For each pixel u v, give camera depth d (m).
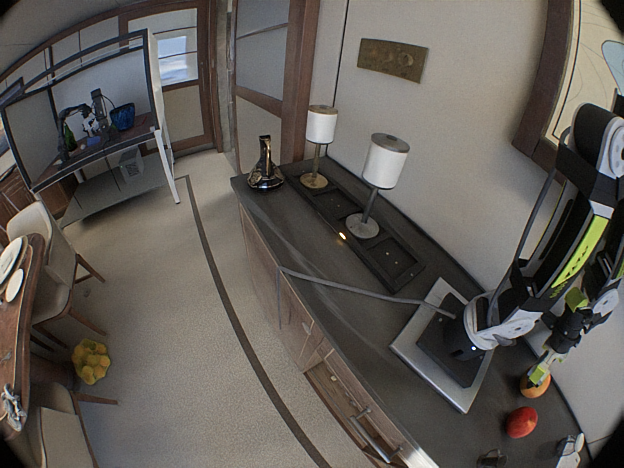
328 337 0.327
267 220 0.493
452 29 0.231
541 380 0.129
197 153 2.521
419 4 0.246
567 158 0.084
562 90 0.105
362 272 0.411
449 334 0.270
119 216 1.561
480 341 0.212
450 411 0.205
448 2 0.194
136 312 0.996
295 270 0.402
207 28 1.505
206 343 0.972
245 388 0.833
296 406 0.795
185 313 1.074
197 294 1.178
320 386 0.786
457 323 0.260
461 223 0.403
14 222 0.370
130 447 0.397
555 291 0.115
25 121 0.463
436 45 0.282
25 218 0.437
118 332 0.865
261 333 1.066
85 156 0.951
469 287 0.393
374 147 0.336
